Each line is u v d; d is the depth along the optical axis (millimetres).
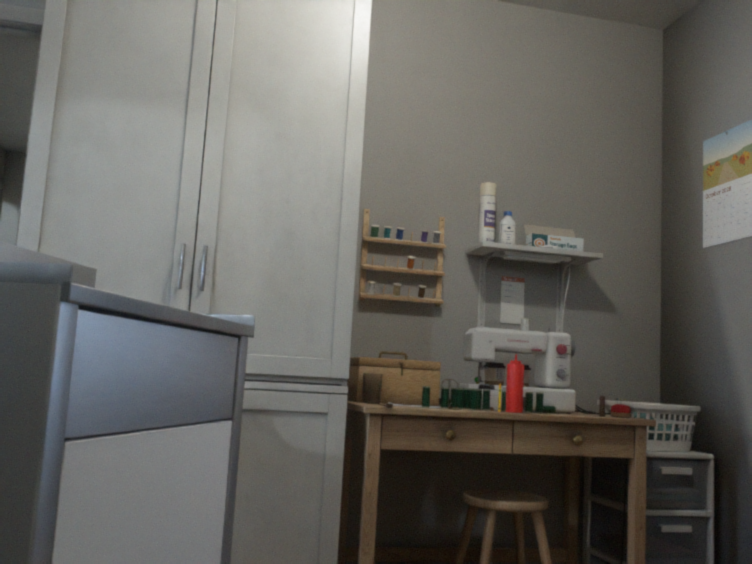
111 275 2193
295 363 2277
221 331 1372
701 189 2965
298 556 2223
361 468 2810
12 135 5463
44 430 864
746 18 2787
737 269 2721
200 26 2327
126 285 2199
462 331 2960
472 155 3054
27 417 868
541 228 3079
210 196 2275
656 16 3213
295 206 2339
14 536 851
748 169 2704
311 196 2354
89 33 2256
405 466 2849
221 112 2312
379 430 2307
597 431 2475
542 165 3120
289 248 2320
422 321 2928
